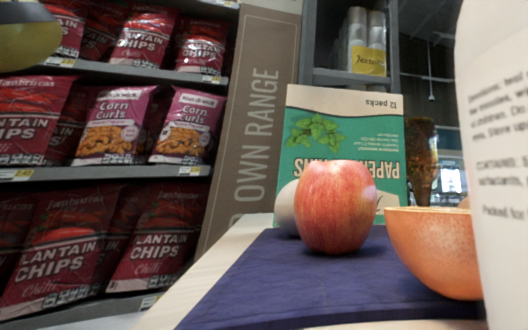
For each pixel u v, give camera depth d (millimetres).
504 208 62
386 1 1571
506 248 61
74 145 1245
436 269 132
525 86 60
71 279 999
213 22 1442
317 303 141
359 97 570
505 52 66
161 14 1343
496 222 64
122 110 1166
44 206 1063
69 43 1225
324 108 545
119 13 1383
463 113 80
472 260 127
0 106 1089
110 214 1090
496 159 65
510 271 60
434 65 11175
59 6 1259
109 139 1118
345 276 183
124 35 1284
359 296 150
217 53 1378
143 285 1035
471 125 75
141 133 1237
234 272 198
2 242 1020
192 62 1314
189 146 1177
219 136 1485
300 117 529
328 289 160
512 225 60
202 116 1232
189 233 1145
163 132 1181
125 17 1339
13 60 368
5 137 1054
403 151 559
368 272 192
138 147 1219
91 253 1039
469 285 131
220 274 212
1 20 332
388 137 560
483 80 71
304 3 1415
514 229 59
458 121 10703
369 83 1397
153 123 1310
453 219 128
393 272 191
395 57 1445
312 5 1423
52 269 995
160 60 1291
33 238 1024
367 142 546
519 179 59
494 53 69
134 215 1147
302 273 190
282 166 496
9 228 1035
